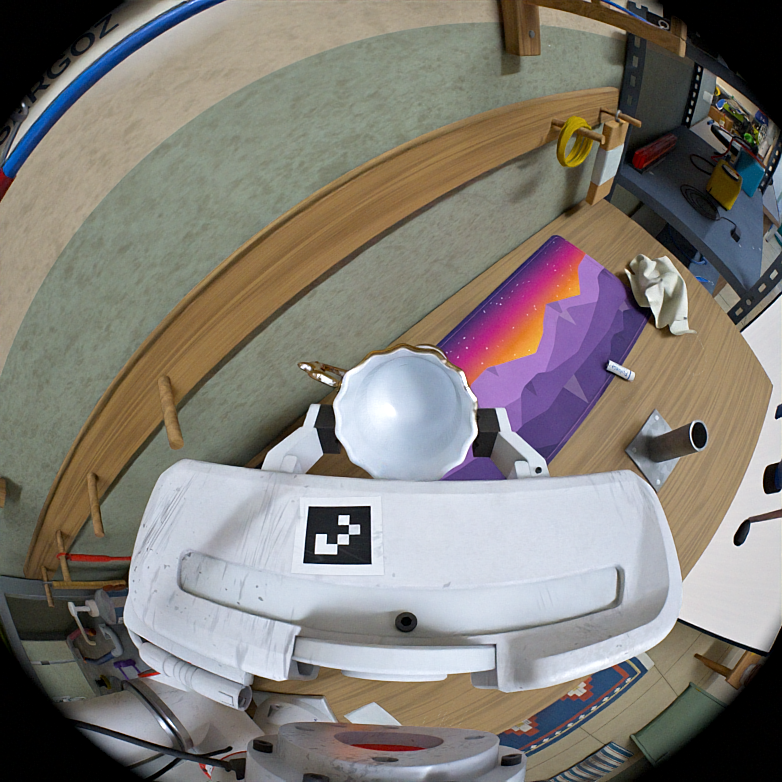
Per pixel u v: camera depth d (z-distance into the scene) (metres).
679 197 0.407
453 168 0.262
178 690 0.172
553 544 0.083
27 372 0.128
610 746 0.440
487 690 0.286
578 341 0.429
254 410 0.398
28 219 0.071
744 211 0.358
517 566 0.079
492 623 0.068
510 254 0.504
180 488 0.100
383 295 0.398
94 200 0.108
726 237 0.353
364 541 0.088
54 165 0.065
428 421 0.195
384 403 0.197
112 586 0.326
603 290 0.447
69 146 0.066
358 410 0.161
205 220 0.184
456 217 0.362
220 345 0.256
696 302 0.401
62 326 0.142
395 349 0.131
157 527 0.085
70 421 0.191
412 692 0.304
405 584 0.078
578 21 0.132
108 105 0.067
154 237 0.163
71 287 0.132
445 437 0.165
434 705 0.289
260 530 0.090
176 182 0.146
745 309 0.335
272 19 0.083
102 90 0.054
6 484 0.133
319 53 0.124
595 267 0.463
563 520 0.088
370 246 0.318
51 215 0.087
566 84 0.239
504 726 0.247
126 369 0.203
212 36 0.073
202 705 0.174
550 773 0.475
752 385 0.319
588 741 0.544
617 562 0.073
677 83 0.293
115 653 0.327
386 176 0.230
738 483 0.281
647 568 0.066
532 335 0.447
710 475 0.309
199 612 0.065
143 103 0.084
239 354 0.311
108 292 0.161
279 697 0.308
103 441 0.216
